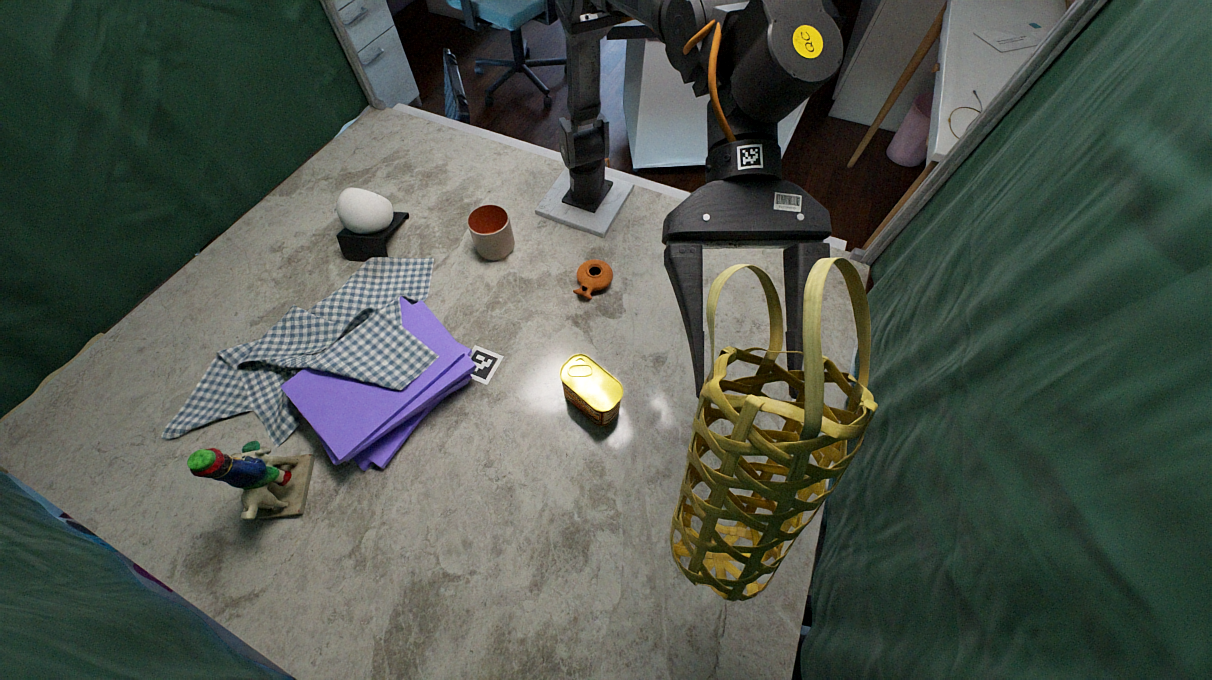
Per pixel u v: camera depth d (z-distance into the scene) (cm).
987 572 32.9
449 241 88.9
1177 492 23.6
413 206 94.0
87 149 68.6
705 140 184.6
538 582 58.5
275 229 91.1
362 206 79.9
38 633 40.6
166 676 44.4
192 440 68.8
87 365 75.6
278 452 67.7
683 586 58.1
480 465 66.4
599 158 82.6
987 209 53.6
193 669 47.6
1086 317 33.7
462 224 91.2
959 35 124.6
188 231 85.5
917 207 71.4
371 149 103.6
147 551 60.9
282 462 62.2
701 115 174.3
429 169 99.8
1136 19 41.0
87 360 76.1
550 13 197.8
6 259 64.9
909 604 39.9
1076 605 26.4
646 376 73.4
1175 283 28.4
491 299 81.6
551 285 83.1
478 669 53.9
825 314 79.2
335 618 56.7
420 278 84.1
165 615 53.4
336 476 65.8
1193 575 21.6
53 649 40.0
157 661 46.1
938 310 55.9
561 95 236.3
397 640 55.5
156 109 74.0
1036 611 28.7
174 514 63.3
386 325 71.2
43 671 37.6
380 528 62.1
